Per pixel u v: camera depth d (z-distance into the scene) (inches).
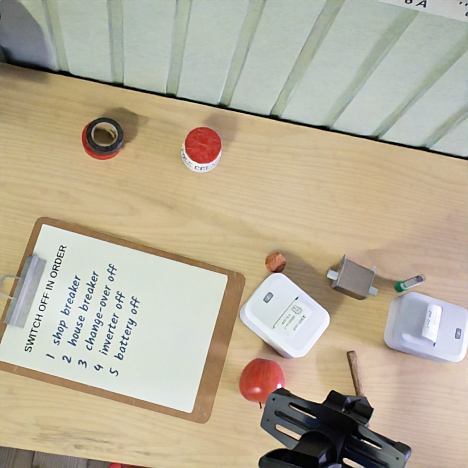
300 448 23.85
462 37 31.19
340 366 38.48
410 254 40.80
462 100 36.34
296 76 37.10
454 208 42.00
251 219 39.71
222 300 38.15
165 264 38.07
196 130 38.36
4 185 37.85
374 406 38.25
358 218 40.81
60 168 38.59
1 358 35.49
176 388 36.56
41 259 36.94
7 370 35.44
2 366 35.45
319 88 37.47
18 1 33.49
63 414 35.50
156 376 36.54
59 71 40.70
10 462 66.25
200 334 37.46
